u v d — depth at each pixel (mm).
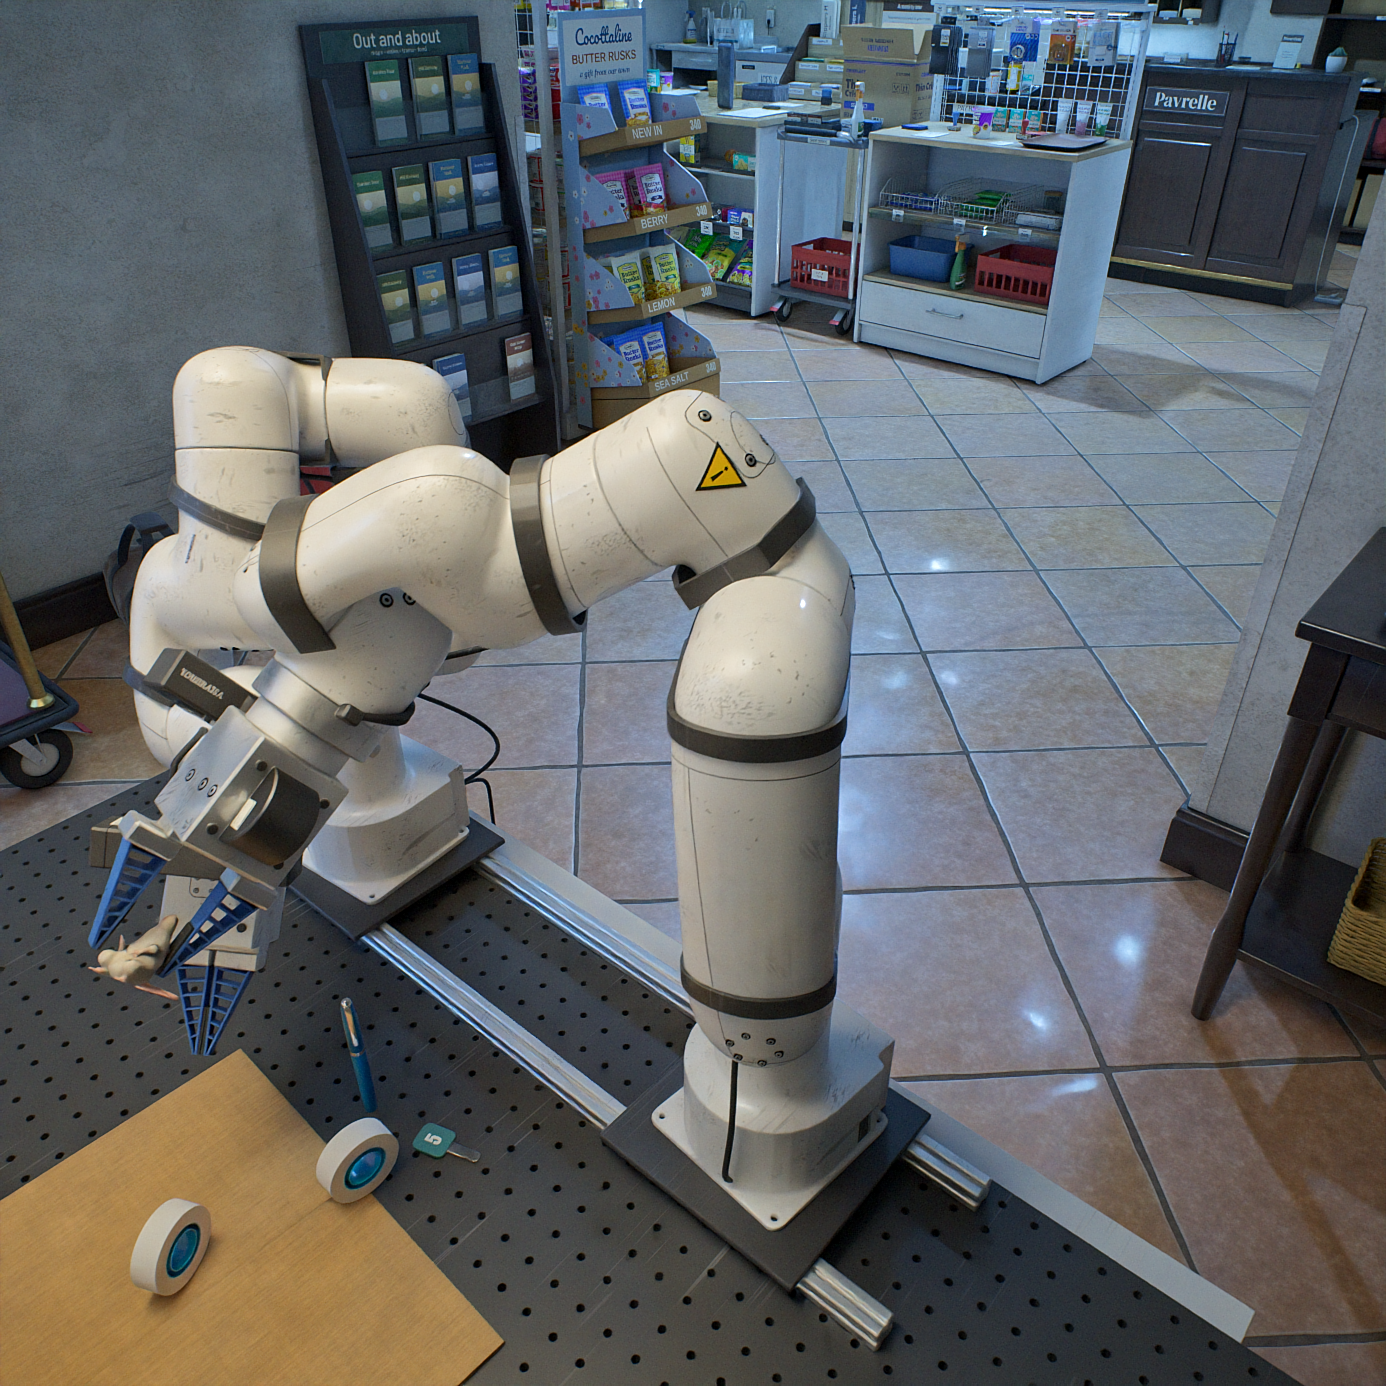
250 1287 776
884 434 4382
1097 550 3545
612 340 4088
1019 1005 2030
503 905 1089
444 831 1103
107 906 620
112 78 2721
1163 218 6057
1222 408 4621
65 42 2622
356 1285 777
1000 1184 847
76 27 2628
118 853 626
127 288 2919
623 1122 858
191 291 3044
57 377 2871
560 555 576
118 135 2775
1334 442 1822
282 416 765
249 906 667
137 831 614
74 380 2904
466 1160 861
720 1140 787
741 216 5539
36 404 2857
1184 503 3844
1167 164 5936
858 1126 818
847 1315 746
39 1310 763
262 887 667
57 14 2591
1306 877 2040
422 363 3475
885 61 5201
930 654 3030
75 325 2858
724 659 507
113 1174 847
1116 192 4719
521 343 3725
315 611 601
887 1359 740
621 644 3076
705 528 558
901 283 5080
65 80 2649
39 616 3034
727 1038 613
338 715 631
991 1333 753
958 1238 808
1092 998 2043
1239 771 2169
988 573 3417
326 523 589
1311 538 1906
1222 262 5953
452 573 578
